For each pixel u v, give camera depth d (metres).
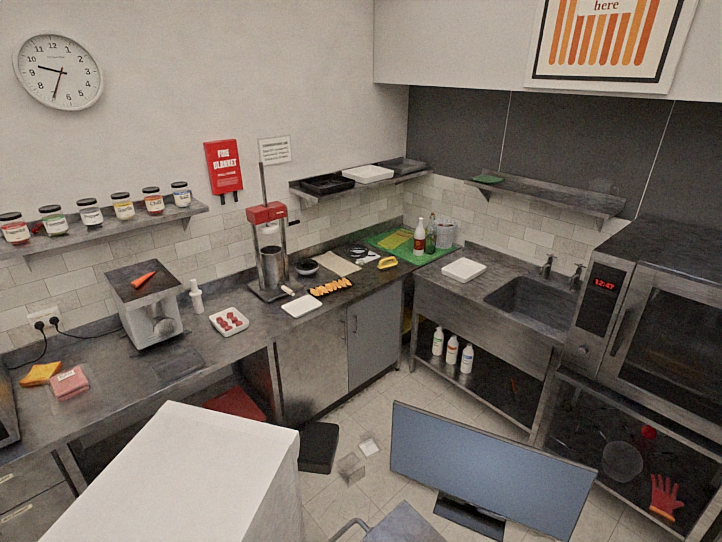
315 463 2.322
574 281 2.465
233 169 2.269
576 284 2.466
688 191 1.966
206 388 2.670
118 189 1.951
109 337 2.084
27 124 1.647
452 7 2.180
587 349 1.876
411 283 3.687
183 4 1.872
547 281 2.601
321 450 2.389
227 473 1.428
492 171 2.708
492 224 2.850
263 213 2.223
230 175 2.269
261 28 2.148
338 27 2.456
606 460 2.150
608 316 1.763
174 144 2.053
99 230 1.768
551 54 1.863
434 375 3.103
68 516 1.294
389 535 1.218
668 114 1.931
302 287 2.503
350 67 2.615
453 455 2.040
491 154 2.688
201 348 2.005
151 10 1.797
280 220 2.364
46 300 1.905
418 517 1.266
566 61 1.826
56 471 1.583
